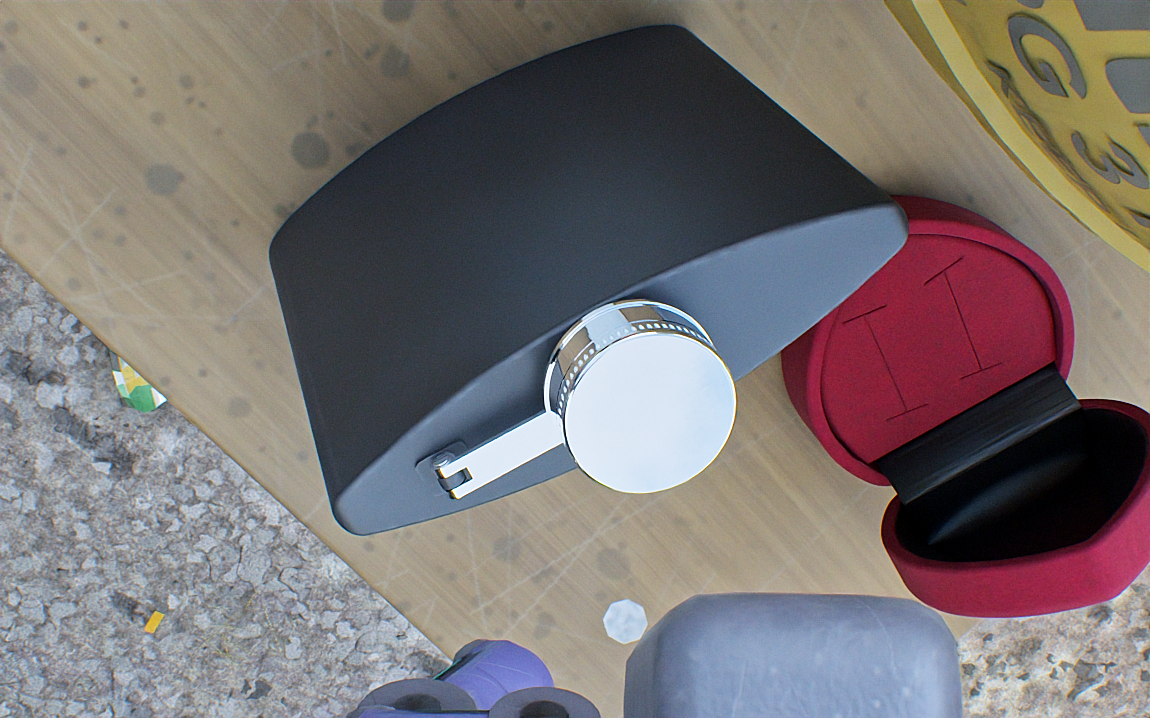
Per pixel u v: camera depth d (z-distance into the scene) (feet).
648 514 1.351
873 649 0.266
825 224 0.874
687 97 1.059
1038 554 1.163
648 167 0.979
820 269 0.883
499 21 1.180
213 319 1.216
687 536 1.366
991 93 0.806
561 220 0.960
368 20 1.161
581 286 0.887
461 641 1.359
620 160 1.000
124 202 1.172
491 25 1.179
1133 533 1.159
